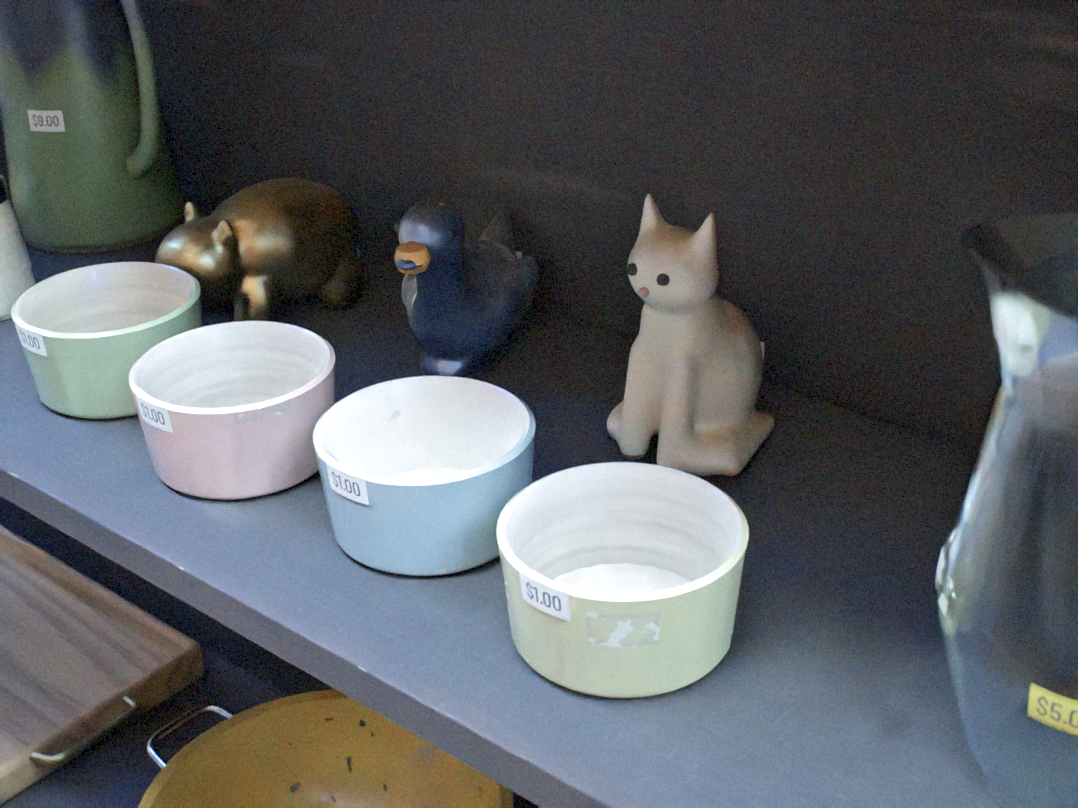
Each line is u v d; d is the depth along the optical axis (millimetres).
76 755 1061
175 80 909
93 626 1194
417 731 505
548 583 476
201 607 573
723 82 647
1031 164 569
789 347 680
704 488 527
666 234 591
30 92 827
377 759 966
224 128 895
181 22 882
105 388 669
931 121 590
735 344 616
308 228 754
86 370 663
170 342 647
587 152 714
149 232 877
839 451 640
